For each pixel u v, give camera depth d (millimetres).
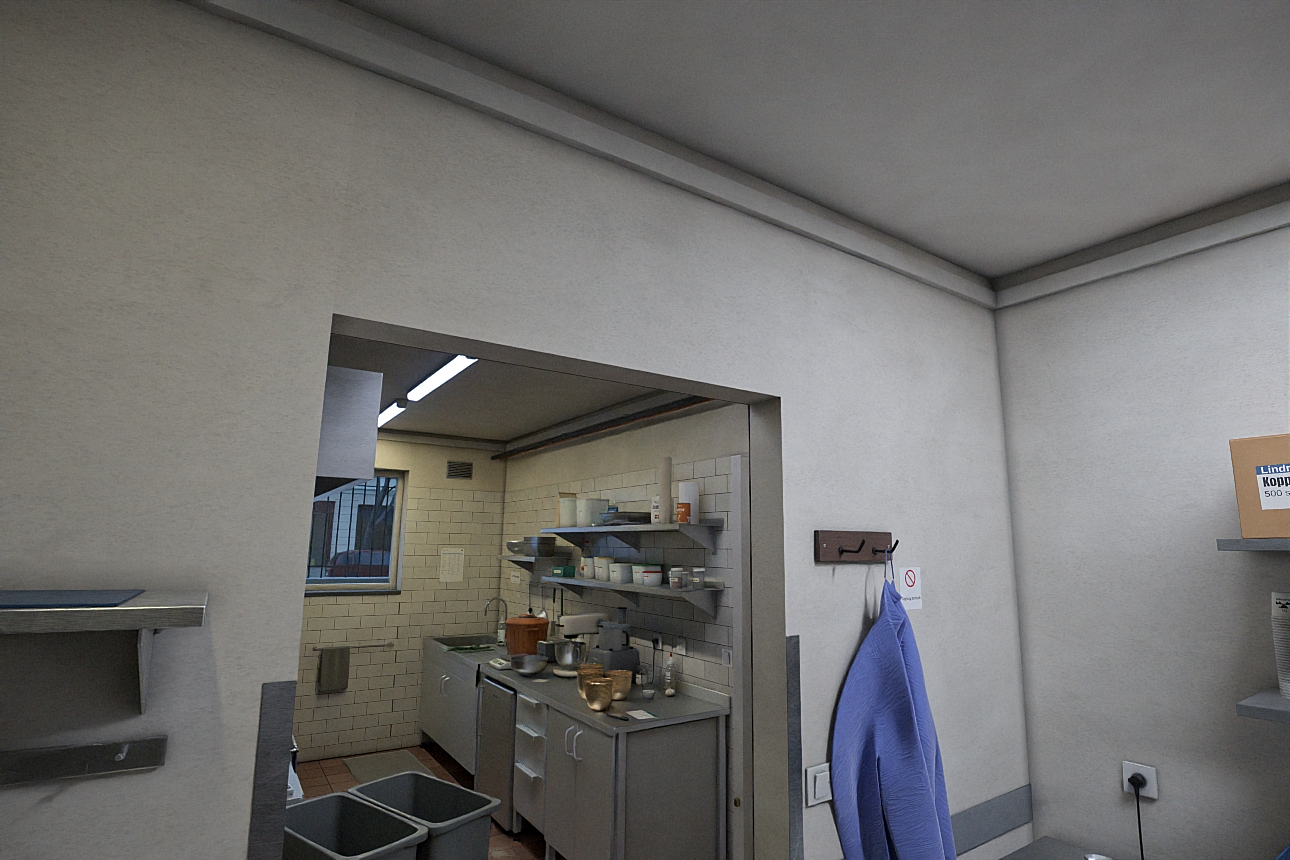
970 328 2273
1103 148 1593
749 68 1350
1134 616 1913
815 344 1795
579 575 4798
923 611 1904
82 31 953
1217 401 1801
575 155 1432
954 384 2165
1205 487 1804
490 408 4808
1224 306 1809
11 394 857
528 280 1325
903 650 1702
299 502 1038
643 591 3585
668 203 1565
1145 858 1816
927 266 2126
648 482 4173
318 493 3729
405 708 5480
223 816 924
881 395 1931
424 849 1944
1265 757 1630
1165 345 1921
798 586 1632
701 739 3216
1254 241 1765
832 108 1471
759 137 1582
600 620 4208
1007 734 2067
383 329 1189
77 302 911
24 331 873
